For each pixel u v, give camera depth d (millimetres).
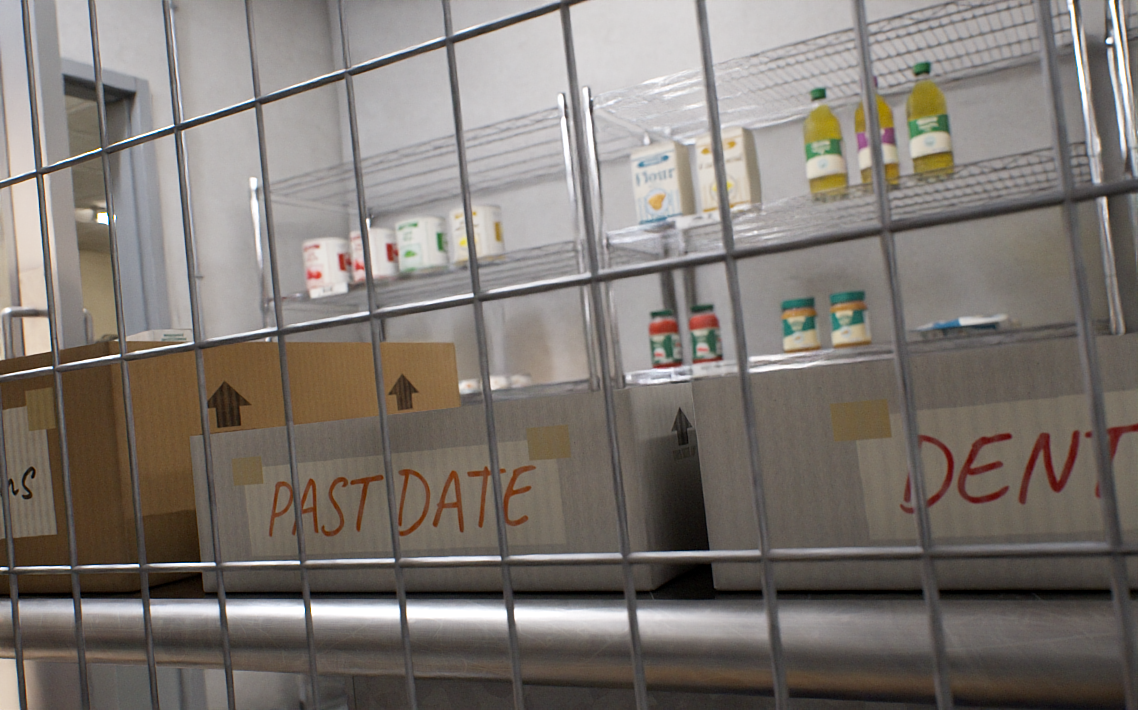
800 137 3071
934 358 416
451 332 3699
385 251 3205
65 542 685
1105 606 370
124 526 660
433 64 3721
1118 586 273
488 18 3603
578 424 496
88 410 673
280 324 420
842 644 402
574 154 3328
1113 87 2632
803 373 442
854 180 2995
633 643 343
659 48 3289
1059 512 394
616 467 346
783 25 3091
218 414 741
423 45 382
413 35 3762
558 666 464
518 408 512
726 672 425
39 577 698
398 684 659
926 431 418
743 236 3161
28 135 1812
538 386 2977
